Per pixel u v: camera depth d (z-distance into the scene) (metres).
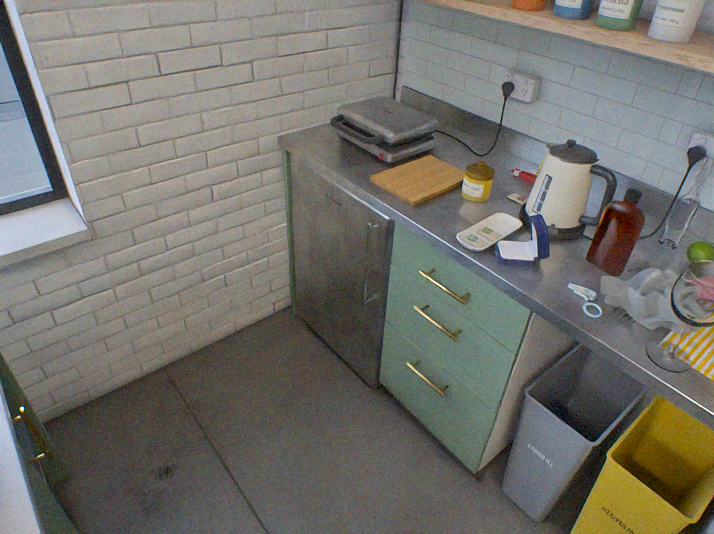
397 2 1.899
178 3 1.398
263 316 2.278
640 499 1.184
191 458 1.713
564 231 1.305
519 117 1.676
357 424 1.856
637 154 1.414
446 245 1.277
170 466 1.685
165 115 1.532
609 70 1.392
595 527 1.355
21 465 0.727
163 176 1.627
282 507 1.591
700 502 1.156
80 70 1.321
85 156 1.437
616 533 1.297
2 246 1.423
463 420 1.529
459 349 1.420
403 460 1.745
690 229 1.366
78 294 1.633
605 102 1.433
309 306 2.129
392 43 1.980
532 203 1.327
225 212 1.858
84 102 1.366
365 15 1.830
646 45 1.053
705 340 1.022
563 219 1.285
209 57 1.533
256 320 2.260
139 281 1.762
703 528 1.146
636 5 1.098
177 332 1.990
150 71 1.439
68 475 1.630
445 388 1.517
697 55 0.987
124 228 1.626
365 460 1.739
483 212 1.408
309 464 1.717
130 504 1.573
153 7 1.361
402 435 1.827
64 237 1.481
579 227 1.324
